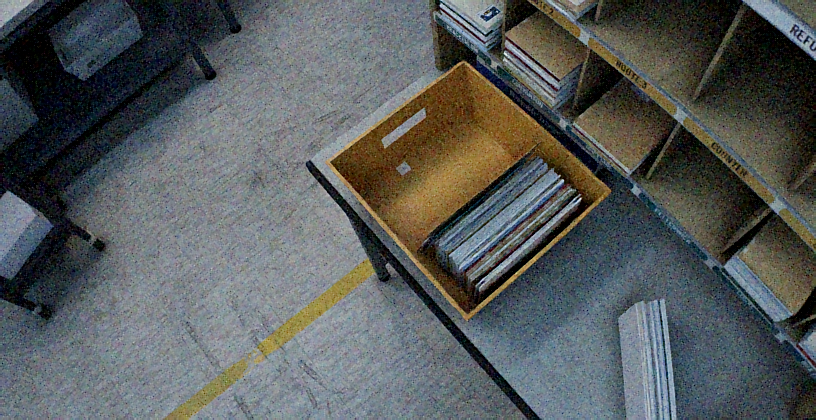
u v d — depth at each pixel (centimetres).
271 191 195.7
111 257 192.9
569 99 84.4
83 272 191.9
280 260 185.1
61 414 170.9
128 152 210.6
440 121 103.2
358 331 172.8
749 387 80.0
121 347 178.7
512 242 83.6
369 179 101.1
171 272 187.8
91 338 181.2
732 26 46.9
